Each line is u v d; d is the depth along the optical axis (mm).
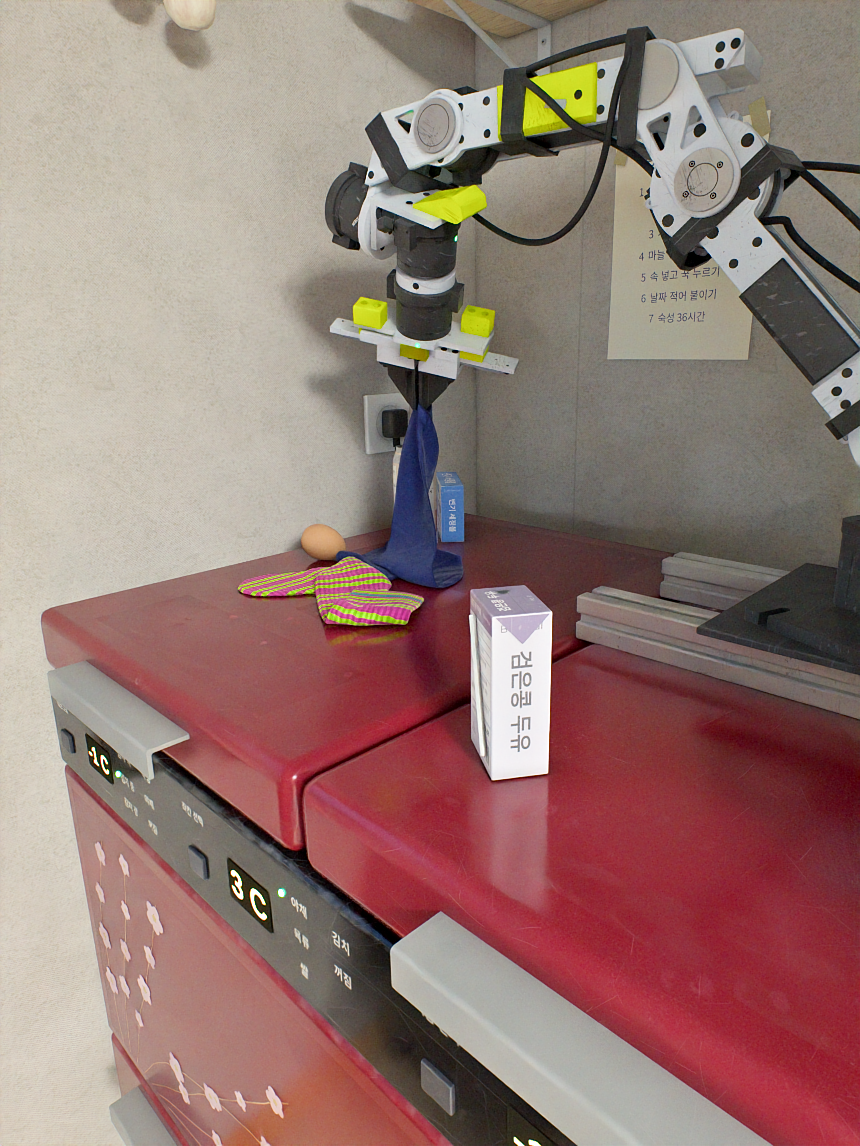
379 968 442
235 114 893
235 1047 638
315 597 803
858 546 562
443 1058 414
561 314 1115
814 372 541
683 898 362
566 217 1076
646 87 551
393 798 447
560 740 507
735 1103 280
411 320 759
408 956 359
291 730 528
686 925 346
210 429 945
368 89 1012
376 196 702
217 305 921
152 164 839
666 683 587
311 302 1012
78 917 944
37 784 878
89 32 772
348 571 833
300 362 1017
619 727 522
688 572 757
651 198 576
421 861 398
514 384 1203
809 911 353
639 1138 275
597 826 417
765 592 650
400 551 877
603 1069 302
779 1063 280
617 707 551
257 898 542
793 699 556
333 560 938
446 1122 425
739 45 522
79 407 833
